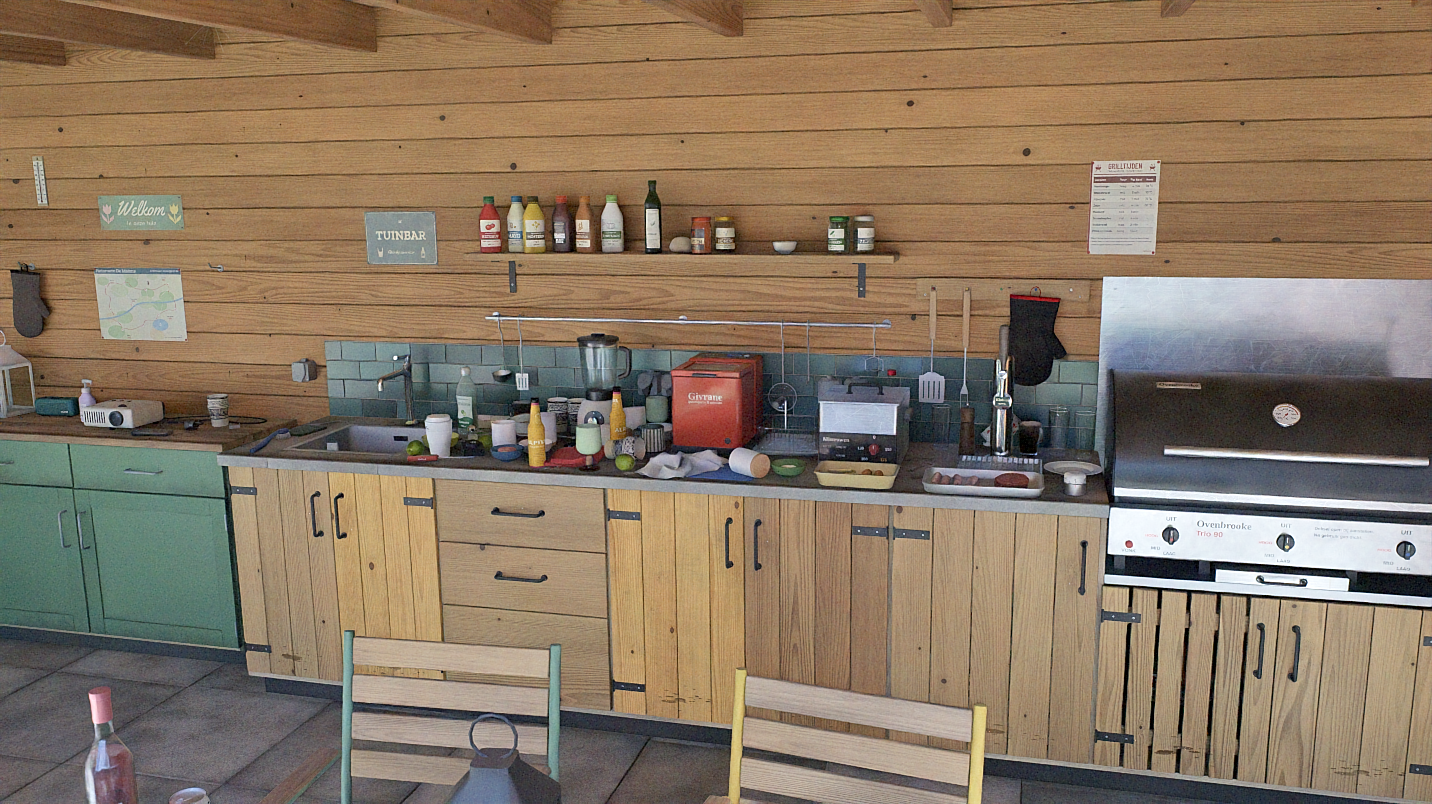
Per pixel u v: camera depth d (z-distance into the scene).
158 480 4.443
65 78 4.746
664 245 4.229
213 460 4.360
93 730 4.064
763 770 2.330
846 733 2.270
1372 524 3.182
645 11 4.086
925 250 3.994
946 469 3.632
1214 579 3.330
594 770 3.746
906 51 3.890
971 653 3.537
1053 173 3.841
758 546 3.649
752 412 4.034
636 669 3.841
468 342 4.504
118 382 4.962
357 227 4.533
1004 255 3.930
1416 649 3.209
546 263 4.360
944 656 3.561
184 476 4.408
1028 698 3.518
